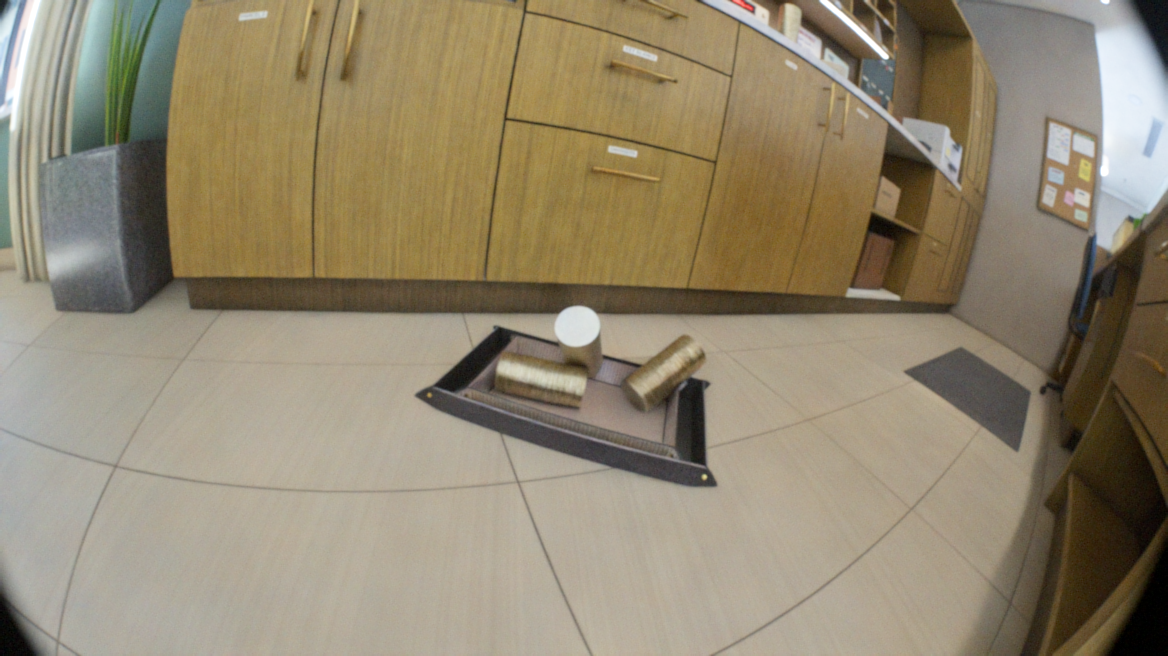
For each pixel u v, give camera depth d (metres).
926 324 1.825
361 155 0.697
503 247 0.884
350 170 0.700
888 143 1.506
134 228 0.572
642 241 1.002
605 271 0.999
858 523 0.472
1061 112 1.068
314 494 0.402
